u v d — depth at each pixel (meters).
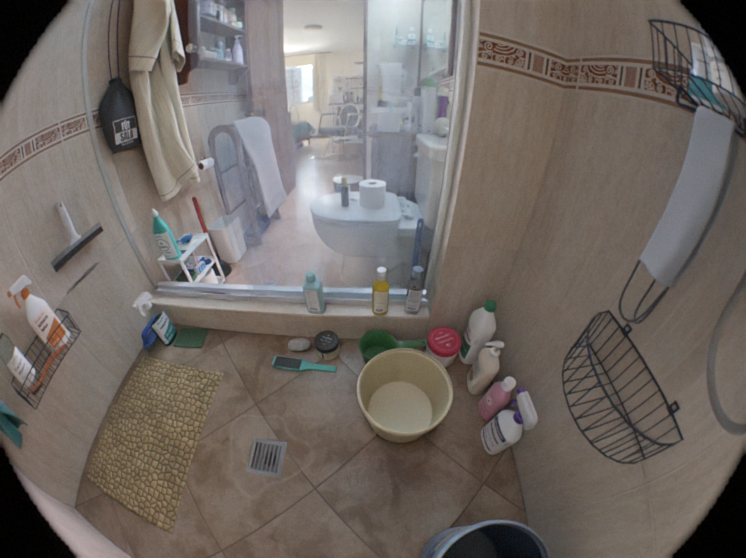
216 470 0.511
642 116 0.213
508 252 0.674
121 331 0.690
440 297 0.789
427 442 0.623
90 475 0.326
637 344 0.262
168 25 0.516
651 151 0.216
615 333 0.313
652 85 0.169
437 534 0.405
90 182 0.507
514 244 0.656
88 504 0.237
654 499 0.123
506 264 0.702
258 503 0.462
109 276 0.641
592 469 0.283
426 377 0.715
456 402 0.720
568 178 0.433
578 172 0.399
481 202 0.582
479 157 0.512
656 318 0.231
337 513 0.466
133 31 0.387
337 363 0.842
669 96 0.146
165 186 0.830
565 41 0.313
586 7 0.214
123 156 0.637
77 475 0.286
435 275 0.787
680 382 0.166
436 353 0.782
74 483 0.252
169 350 0.813
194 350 0.832
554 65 0.356
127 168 0.672
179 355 0.803
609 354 0.317
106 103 0.452
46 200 0.334
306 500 0.487
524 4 0.280
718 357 0.109
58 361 0.378
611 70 0.240
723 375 0.093
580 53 0.296
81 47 0.226
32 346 0.279
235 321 0.888
